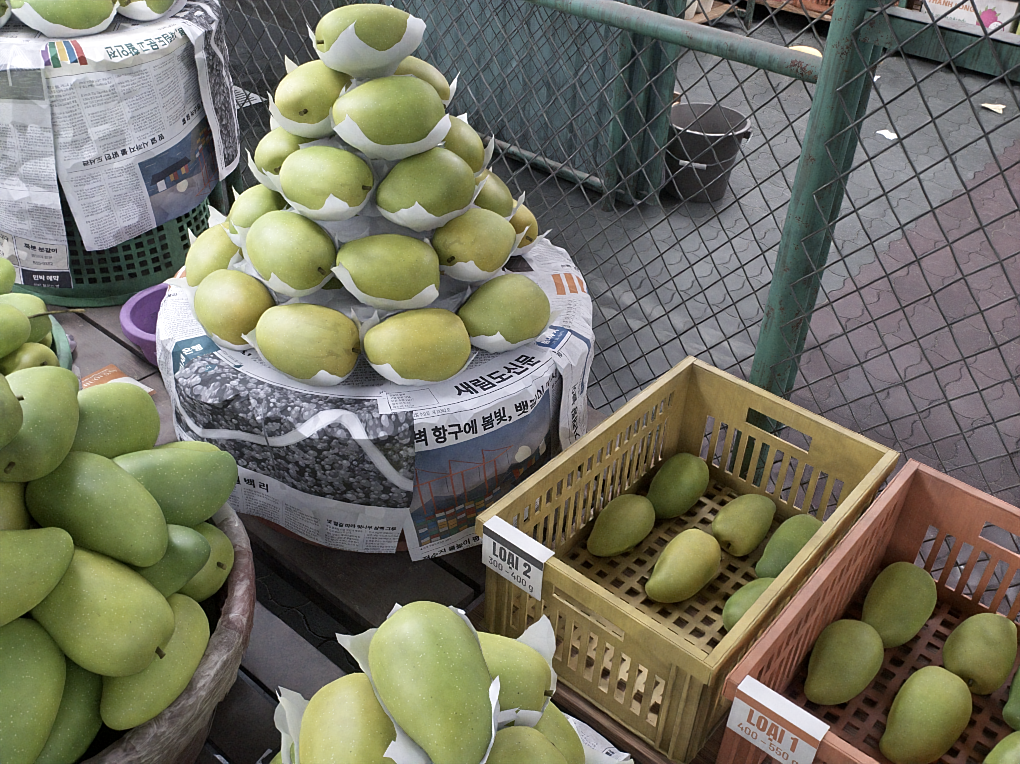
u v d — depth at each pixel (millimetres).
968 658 1335
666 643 1161
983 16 4644
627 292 2997
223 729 1311
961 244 3345
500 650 930
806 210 1425
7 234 1863
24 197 1805
